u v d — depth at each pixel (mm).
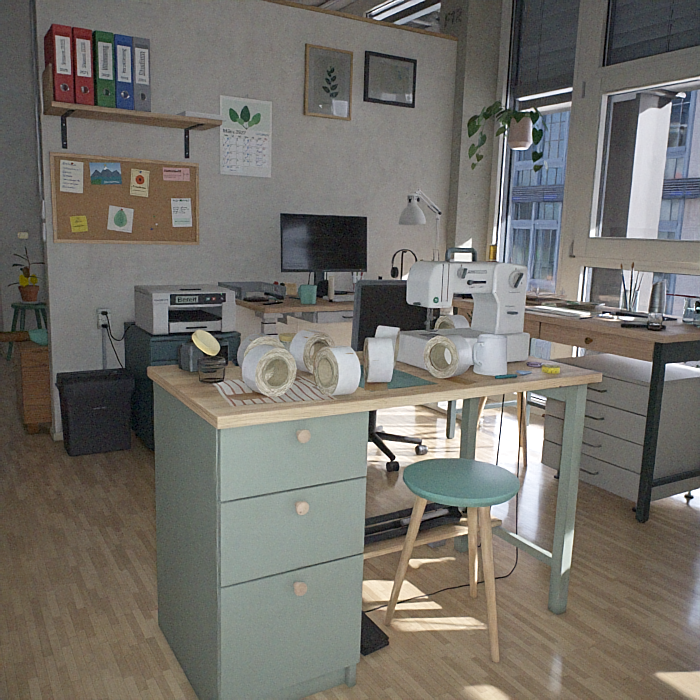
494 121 4511
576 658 1854
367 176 4205
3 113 5289
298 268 3837
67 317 3471
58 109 3099
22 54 5287
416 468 1965
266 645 1540
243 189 3823
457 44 4371
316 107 3941
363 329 3042
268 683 1560
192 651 1664
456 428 3989
